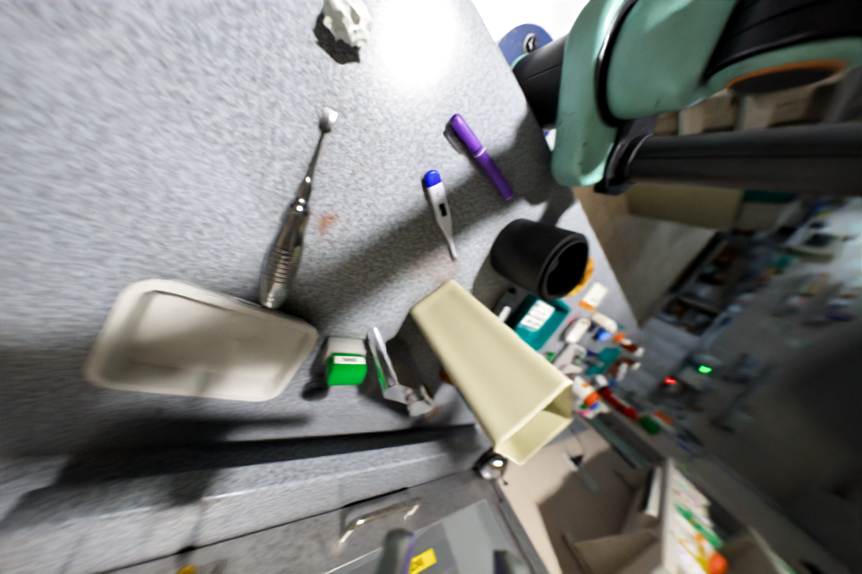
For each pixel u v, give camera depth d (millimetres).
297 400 292
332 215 208
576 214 374
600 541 430
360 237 229
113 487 155
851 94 802
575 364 644
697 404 3831
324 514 273
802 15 109
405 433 460
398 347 292
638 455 1580
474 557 417
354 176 200
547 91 241
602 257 492
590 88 198
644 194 1882
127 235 152
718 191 1439
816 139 145
